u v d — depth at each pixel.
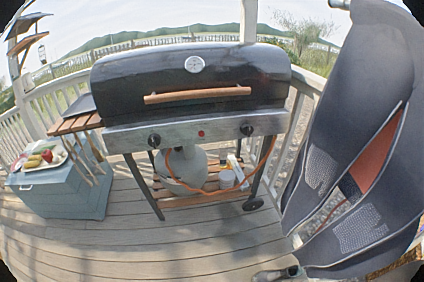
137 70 0.452
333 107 0.311
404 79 0.132
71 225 0.937
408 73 0.121
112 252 0.836
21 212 0.877
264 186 1.185
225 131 0.587
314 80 0.518
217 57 0.485
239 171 1.122
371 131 0.222
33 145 0.917
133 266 0.782
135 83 0.465
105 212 1.076
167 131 0.547
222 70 0.497
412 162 0.145
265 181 1.163
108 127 0.529
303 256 0.448
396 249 0.174
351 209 0.288
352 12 0.180
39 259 0.597
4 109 2.391
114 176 1.371
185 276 0.762
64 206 0.832
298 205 0.500
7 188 1.041
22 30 0.462
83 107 0.623
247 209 1.089
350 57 0.230
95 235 0.913
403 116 0.160
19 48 0.522
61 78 0.874
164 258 0.848
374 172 0.281
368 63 0.192
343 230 0.291
